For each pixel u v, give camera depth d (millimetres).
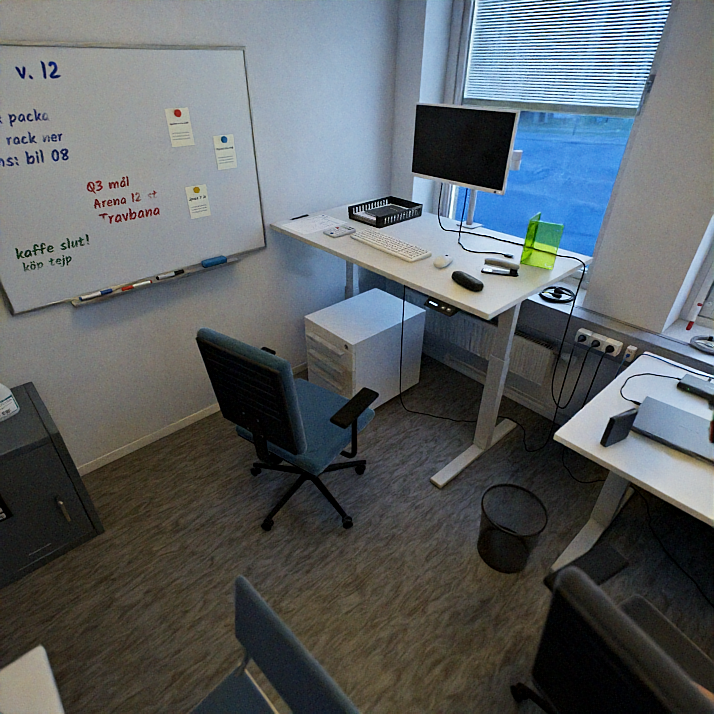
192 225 2255
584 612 848
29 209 1804
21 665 1011
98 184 1921
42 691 971
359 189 2896
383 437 2653
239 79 2127
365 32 2479
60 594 1897
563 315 2356
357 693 1603
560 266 1989
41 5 1613
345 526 2122
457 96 2727
